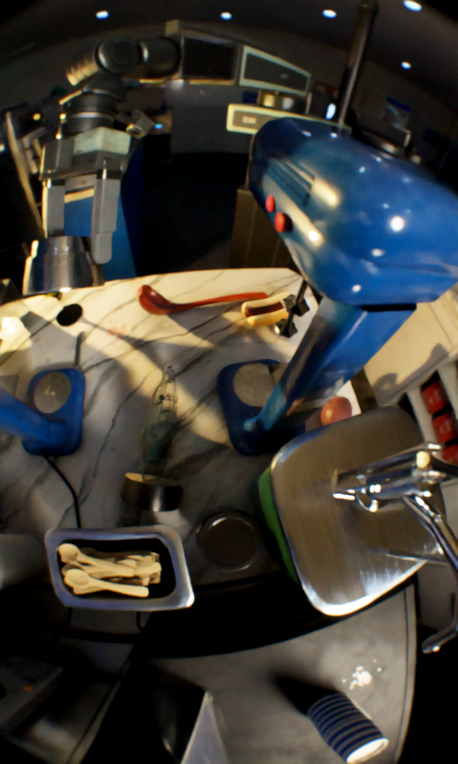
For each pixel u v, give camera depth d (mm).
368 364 1457
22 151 647
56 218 247
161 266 1945
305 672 164
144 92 2126
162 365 520
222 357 540
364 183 80
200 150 3290
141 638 214
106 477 411
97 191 200
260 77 272
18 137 570
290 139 110
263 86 302
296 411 298
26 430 315
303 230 124
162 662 166
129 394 486
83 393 463
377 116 2267
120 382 495
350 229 95
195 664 169
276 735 98
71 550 223
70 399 446
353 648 178
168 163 3026
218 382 495
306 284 249
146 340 544
